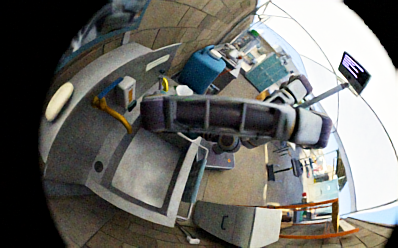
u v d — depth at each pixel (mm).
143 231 465
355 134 1250
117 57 103
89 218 145
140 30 190
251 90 4052
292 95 320
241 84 3612
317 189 5688
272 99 339
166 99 174
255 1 518
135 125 469
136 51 141
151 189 514
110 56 87
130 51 128
